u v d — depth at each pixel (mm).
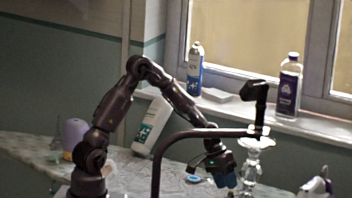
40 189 3972
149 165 3410
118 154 3477
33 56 3794
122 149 3530
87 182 2845
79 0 3558
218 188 3270
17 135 3590
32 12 3735
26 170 3978
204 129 2783
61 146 3488
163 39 3675
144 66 2848
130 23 3537
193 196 3203
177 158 3615
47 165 3361
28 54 3802
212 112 3460
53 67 3763
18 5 3757
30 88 3846
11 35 3815
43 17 3718
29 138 3571
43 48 3760
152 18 3557
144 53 3561
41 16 3721
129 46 3569
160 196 3187
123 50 3571
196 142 3557
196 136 2773
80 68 3705
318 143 3328
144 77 2857
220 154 2977
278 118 3415
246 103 3535
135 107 3638
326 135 3294
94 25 3619
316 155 3345
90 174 2851
